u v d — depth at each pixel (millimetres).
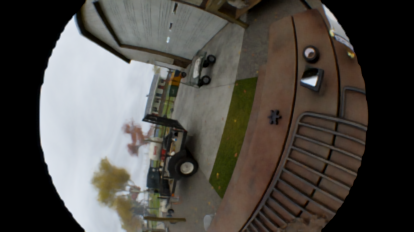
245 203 358
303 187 198
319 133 202
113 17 2516
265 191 311
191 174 2610
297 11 781
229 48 2425
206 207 1900
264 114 397
